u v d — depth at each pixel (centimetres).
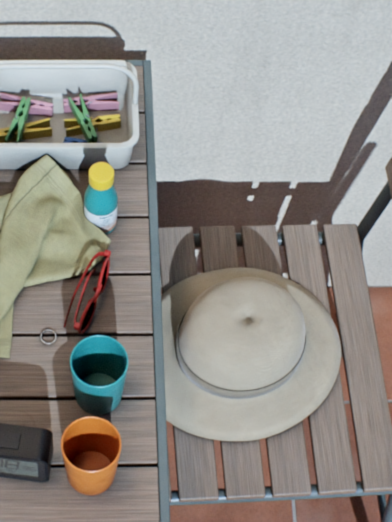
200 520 209.7
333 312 232.2
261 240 185.9
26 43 171.4
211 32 170.3
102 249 150.3
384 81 180.4
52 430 139.6
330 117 188.1
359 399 172.9
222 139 192.7
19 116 159.7
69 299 148.7
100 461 137.5
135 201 156.4
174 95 182.6
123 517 134.4
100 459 137.7
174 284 181.0
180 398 169.8
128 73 150.9
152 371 144.0
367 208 211.2
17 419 140.2
